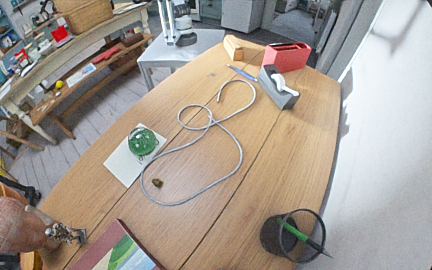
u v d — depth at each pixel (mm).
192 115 416
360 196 193
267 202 295
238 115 416
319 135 382
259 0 1981
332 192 291
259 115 417
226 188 314
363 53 392
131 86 1618
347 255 145
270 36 2388
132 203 292
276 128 394
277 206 290
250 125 399
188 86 481
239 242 256
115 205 287
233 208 291
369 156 216
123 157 348
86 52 2326
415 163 104
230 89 472
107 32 1156
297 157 348
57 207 268
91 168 330
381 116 216
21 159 1088
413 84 134
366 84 321
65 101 1557
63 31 923
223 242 256
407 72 152
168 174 329
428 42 93
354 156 270
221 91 467
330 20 1430
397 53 188
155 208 289
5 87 644
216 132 387
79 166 331
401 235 82
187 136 381
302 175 324
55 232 176
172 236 261
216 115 416
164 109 429
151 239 256
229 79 500
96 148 361
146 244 250
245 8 1975
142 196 301
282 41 2300
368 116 268
